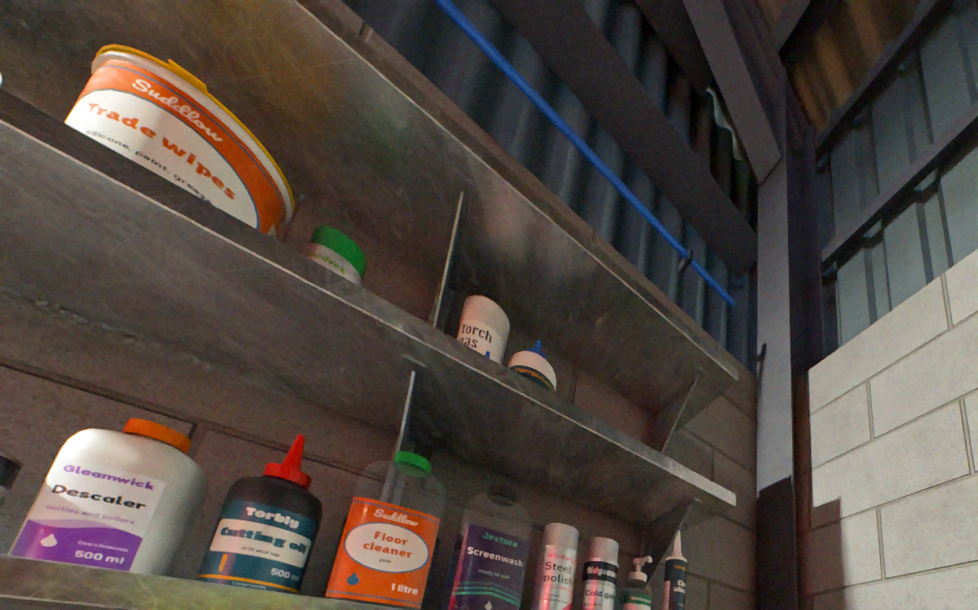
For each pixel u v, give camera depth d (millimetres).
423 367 465
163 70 377
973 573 831
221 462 473
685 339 769
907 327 1065
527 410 536
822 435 1230
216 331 431
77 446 318
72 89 438
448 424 572
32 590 253
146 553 335
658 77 1619
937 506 914
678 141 1350
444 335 451
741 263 1726
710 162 1793
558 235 600
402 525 459
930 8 1382
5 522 372
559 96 1276
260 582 375
